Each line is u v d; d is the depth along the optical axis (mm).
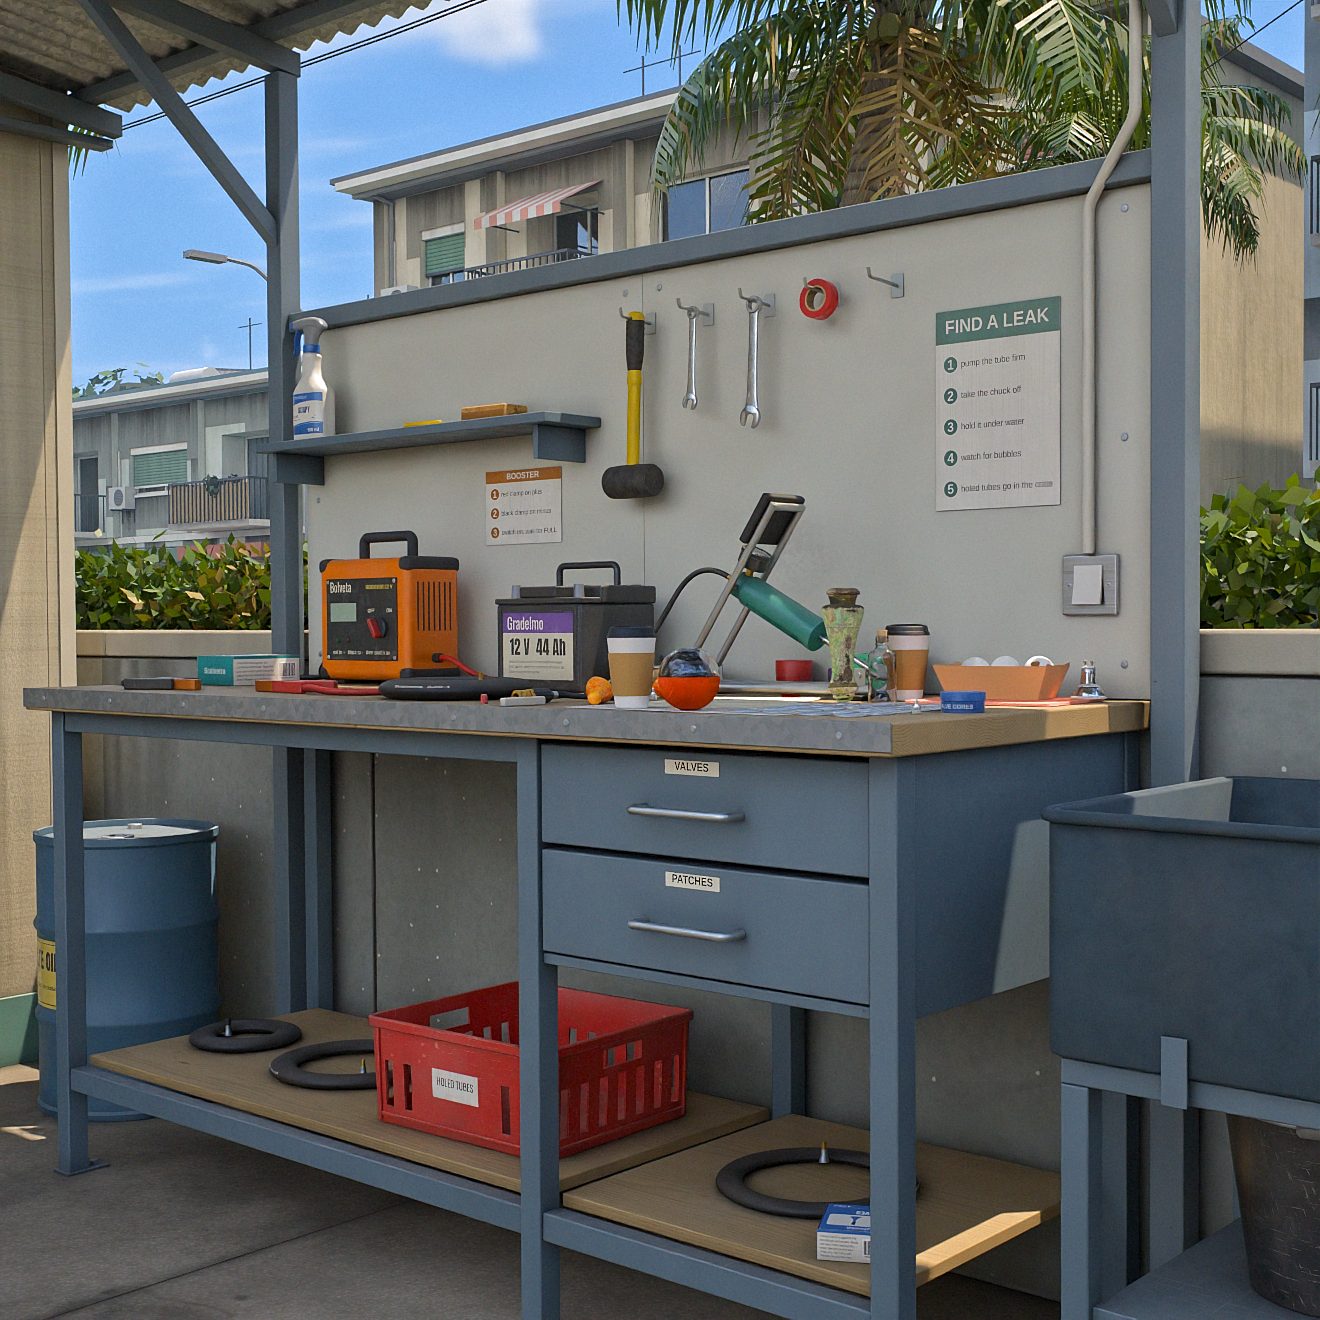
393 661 3257
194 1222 3016
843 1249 2212
